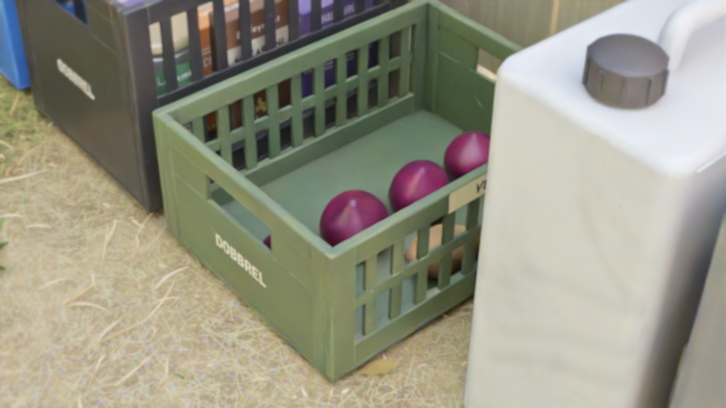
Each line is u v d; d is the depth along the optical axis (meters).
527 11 1.371
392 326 1.090
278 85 1.341
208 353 1.109
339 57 1.284
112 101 1.219
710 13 0.801
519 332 0.920
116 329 1.133
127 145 1.236
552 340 0.889
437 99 1.406
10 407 1.047
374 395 1.071
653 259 0.766
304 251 0.998
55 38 1.283
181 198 1.175
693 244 0.781
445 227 1.070
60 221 1.273
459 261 1.155
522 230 0.863
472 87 1.342
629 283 0.790
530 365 0.927
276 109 1.255
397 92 1.457
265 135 1.330
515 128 0.820
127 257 1.225
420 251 1.061
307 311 1.048
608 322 0.825
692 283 0.818
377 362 1.096
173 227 1.221
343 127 1.345
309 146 1.319
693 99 0.778
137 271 1.206
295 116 1.283
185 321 1.145
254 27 1.266
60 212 1.286
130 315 1.150
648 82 0.750
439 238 1.158
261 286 1.106
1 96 1.476
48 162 1.363
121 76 1.167
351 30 1.275
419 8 1.330
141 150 1.207
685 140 0.738
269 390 1.072
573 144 0.778
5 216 1.271
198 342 1.121
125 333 1.129
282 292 1.074
